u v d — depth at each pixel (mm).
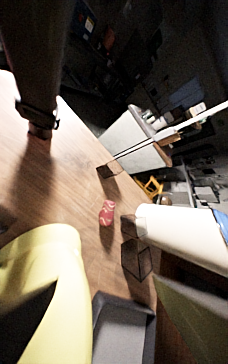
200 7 1857
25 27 73
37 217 204
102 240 282
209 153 3266
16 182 202
